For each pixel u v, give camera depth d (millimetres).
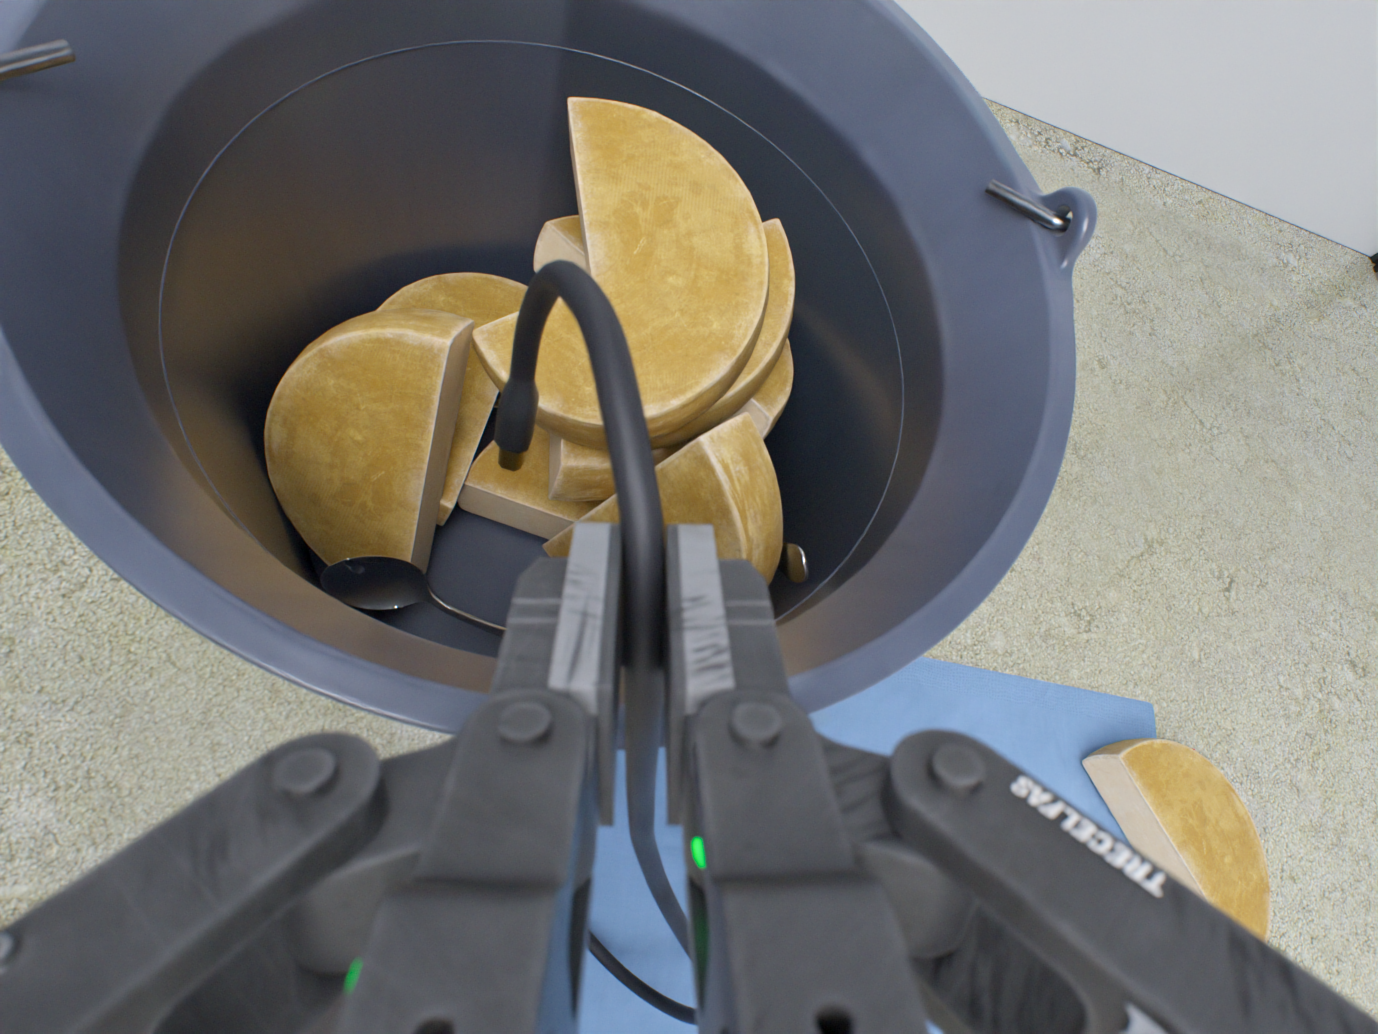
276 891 60
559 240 353
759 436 277
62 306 182
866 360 338
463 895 54
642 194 294
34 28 187
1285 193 718
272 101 270
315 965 71
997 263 278
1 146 176
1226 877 434
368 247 362
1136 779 434
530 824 65
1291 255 729
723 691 83
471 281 403
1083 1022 72
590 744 80
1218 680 520
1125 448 570
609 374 107
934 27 618
